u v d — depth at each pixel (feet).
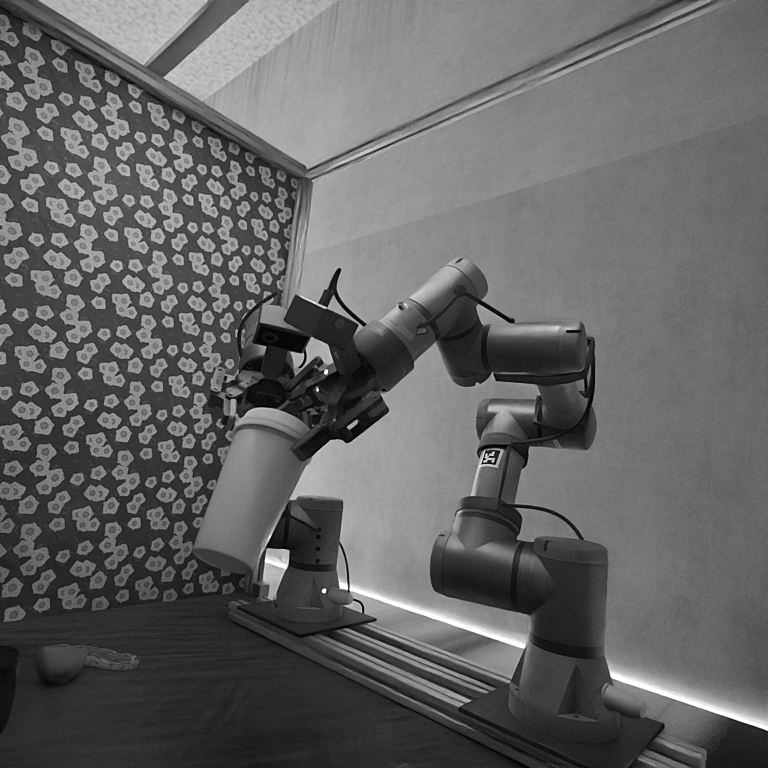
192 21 2.998
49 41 3.069
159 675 2.374
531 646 2.119
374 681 2.446
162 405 3.507
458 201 13.838
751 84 9.649
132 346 3.373
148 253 3.465
